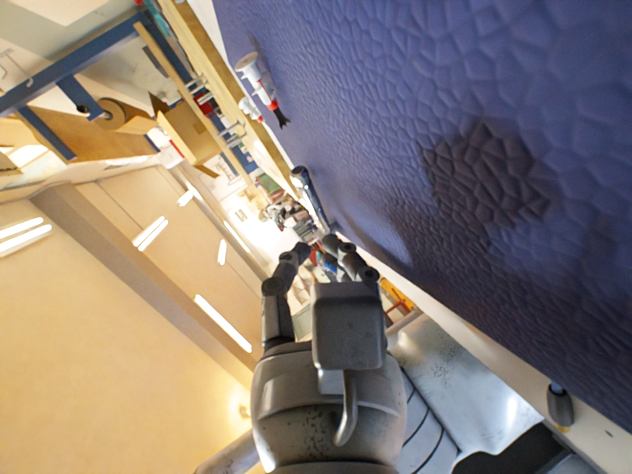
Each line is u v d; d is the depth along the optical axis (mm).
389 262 163
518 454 322
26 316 1571
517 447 327
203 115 989
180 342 2691
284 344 131
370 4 51
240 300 5027
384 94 65
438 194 70
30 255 1827
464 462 341
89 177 2751
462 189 61
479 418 222
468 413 226
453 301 108
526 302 65
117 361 1925
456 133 52
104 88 1242
